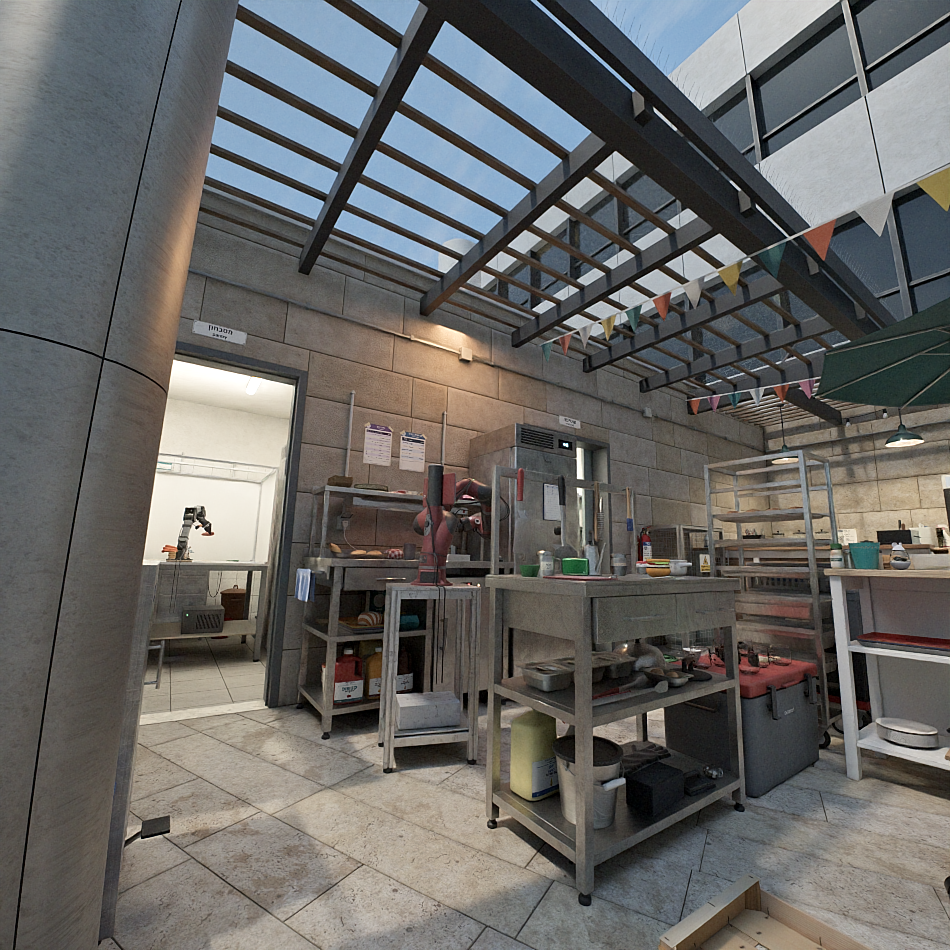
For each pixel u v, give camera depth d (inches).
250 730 91.76
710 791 61.61
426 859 53.58
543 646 122.06
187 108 34.32
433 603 106.95
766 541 101.10
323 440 121.72
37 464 25.02
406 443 135.65
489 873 51.36
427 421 140.96
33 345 25.34
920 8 234.24
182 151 34.00
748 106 313.42
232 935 41.28
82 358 27.13
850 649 77.48
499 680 63.89
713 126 87.85
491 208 106.93
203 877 48.86
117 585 29.05
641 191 386.93
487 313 154.60
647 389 203.37
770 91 301.12
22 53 26.84
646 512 197.60
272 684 106.60
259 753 81.21
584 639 51.13
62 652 25.48
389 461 131.74
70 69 27.82
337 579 94.19
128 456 29.80
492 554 67.51
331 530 119.74
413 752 83.90
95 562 27.41
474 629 83.45
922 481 210.60
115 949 38.84
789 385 189.78
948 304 82.96
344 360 128.16
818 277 124.05
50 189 26.57
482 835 58.71
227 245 114.19
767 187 100.15
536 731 60.05
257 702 109.13
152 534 170.37
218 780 70.74
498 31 62.98
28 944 22.87
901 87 232.23
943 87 217.31
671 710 80.94
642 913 45.54
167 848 53.48
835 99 266.73
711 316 141.66
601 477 188.27
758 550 190.76
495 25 62.23
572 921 44.37
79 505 26.74
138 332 30.45
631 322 134.92
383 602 117.74
